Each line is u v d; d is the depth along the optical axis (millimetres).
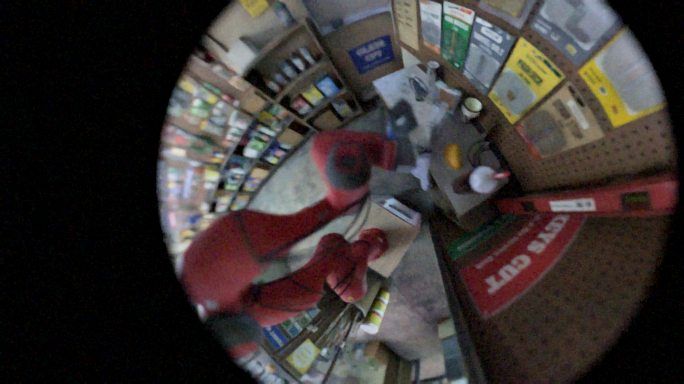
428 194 1391
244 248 63
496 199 469
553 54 114
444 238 682
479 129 535
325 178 184
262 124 886
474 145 523
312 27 428
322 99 1024
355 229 662
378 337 1072
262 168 1230
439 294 1204
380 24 702
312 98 931
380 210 676
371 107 1583
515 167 451
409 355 984
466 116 478
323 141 209
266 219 117
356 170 199
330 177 181
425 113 551
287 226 157
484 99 405
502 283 203
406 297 1207
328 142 213
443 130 536
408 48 571
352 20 563
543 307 96
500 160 511
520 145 372
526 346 56
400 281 1246
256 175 1194
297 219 188
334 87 983
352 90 1323
